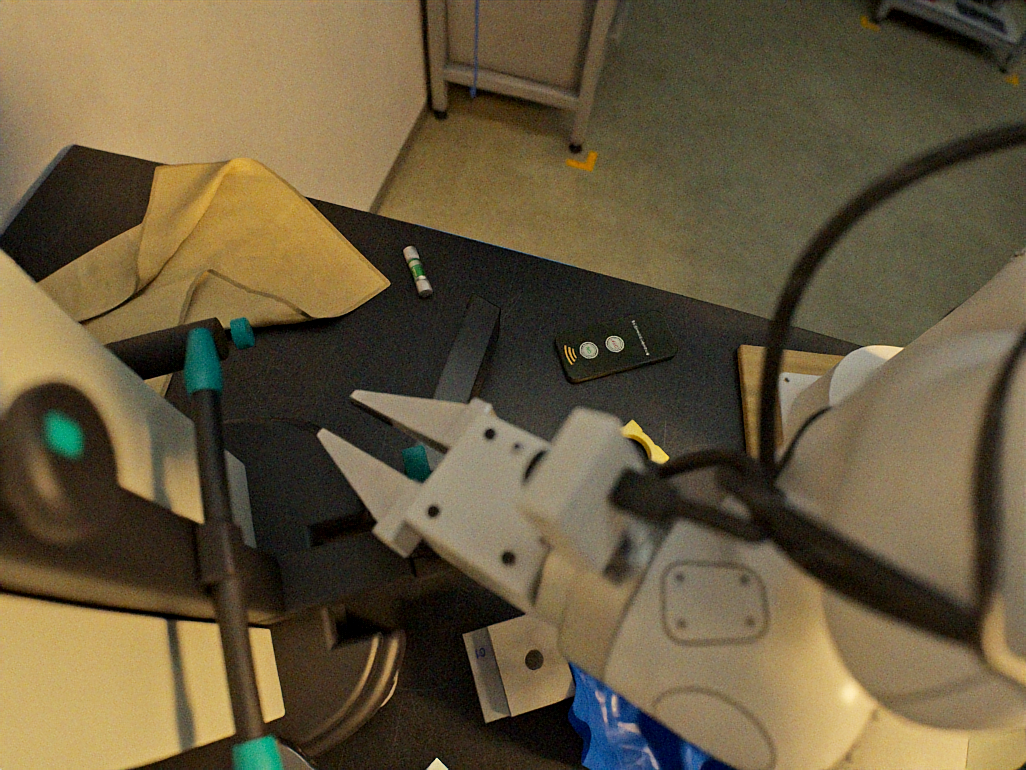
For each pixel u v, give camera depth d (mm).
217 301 520
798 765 169
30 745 124
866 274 1716
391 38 1432
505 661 367
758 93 2056
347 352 511
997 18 2282
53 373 189
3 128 528
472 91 1612
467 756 382
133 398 248
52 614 154
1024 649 97
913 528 117
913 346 374
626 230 1717
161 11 691
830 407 227
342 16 1159
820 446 206
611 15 1490
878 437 148
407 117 1718
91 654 167
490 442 256
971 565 104
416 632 416
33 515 103
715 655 177
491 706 363
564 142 1861
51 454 105
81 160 591
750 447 488
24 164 569
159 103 747
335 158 1336
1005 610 99
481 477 246
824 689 163
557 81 1672
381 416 309
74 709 149
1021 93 2284
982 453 105
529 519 162
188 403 479
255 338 510
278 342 510
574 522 156
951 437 119
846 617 130
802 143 1954
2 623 131
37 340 183
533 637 375
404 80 1606
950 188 1931
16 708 124
